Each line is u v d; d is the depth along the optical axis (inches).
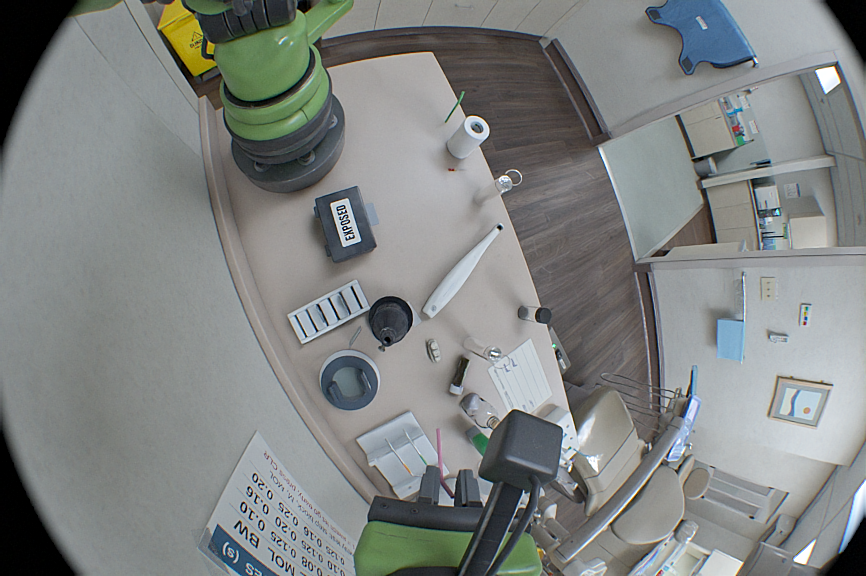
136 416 2.53
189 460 3.53
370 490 13.97
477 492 6.01
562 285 63.92
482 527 3.01
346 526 8.99
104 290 2.55
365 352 15.36
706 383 59.60
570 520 72.41
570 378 66.03
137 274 3.97
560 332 64.02
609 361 72.27
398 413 16.08
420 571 2.93
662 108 44.43
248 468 5.65
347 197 13.29
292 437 10.03
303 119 9.03
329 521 7.95
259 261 13.02
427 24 44.62
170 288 5.55
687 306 61.77
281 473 7.27
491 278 18.25
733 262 43.52
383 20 38.82
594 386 66.78
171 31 13.29
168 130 5.98
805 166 37.99
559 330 63.87
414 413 16.45
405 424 15.92
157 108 4.82
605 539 68.80
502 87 57.63
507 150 57.91
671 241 88.45
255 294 12.25
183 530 1.98
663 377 76.77
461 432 17.68
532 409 19.82
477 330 17.94
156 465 2.42
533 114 61.02
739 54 17.06
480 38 55.39
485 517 3.08
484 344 15.47
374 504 4.77
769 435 34.38
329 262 14.55
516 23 50.51
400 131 15.78
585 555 66.02
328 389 13.71
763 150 67.89
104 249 2.66
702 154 97.65
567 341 65.03
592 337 68.70
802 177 48.50
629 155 77.34
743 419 45.32
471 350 16.40
